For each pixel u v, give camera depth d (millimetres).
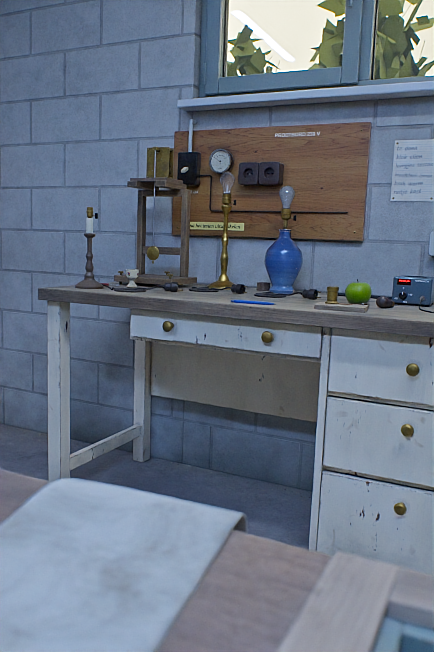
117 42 2543
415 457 1591
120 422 2775
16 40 2776
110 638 292
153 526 402
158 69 2473
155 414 2687
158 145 2516
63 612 311
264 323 1734
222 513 429
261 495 2349
